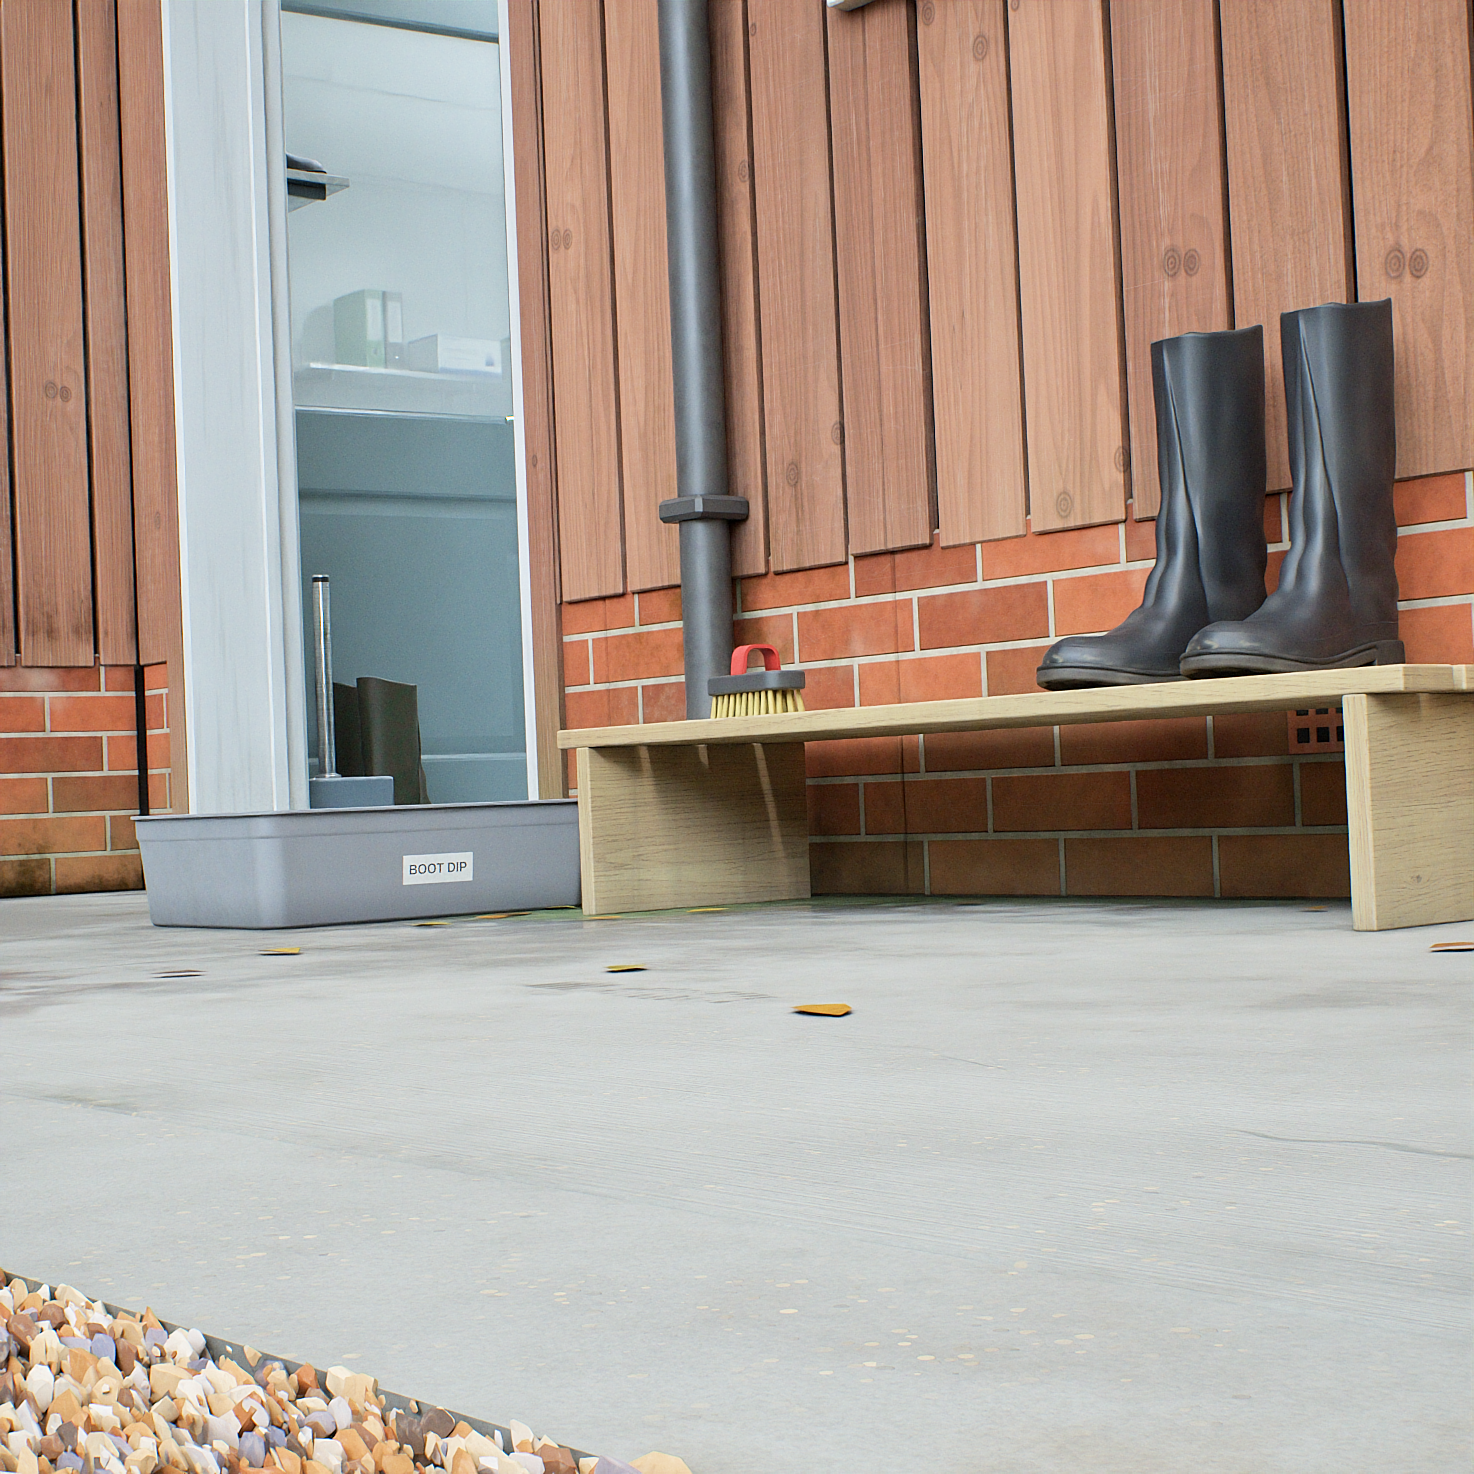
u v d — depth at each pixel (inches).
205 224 176.63
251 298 178.80
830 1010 58.52
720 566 125.20
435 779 216.26
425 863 116.02
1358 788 79.95
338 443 212.30
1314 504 89.85
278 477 179.64
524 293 141.16
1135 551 106.62
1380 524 91.22
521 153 141.14
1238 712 98.24
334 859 112.83
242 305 178.30
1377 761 79.99
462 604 218.61
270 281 179.88
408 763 195.07
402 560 215.46
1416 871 81.13
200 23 177.02
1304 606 88.10
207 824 114.19
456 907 117.29
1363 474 90.42
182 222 175.45
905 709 96.49
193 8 176.71
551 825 120.68
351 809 113.02
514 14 141.44
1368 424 90.72
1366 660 89.74
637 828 114.68
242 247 178.50
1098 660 91.15
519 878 119.59
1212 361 95.13
